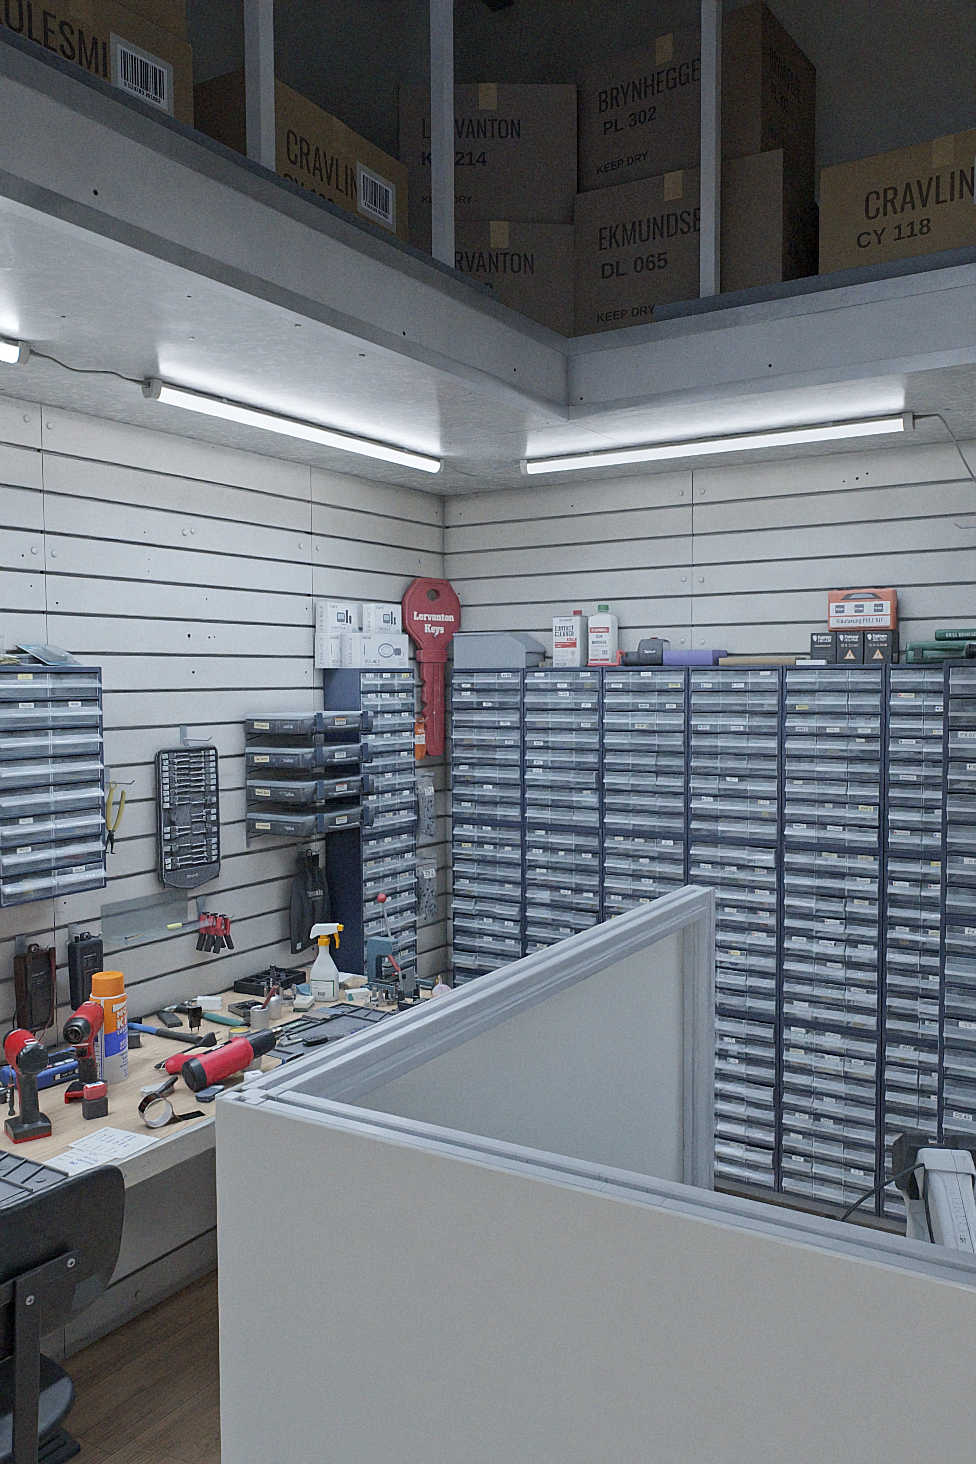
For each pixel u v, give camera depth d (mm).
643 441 3305
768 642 3659
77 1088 2528
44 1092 2586
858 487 3486
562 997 1484
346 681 3688
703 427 3123
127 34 2166
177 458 3194
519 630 4165
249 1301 930
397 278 2378
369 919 3741
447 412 2928
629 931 1567
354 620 3772
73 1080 2662
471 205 3192
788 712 3484
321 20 3691
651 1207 743
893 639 3368
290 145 2535
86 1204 1861
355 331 2263
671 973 1813
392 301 2366
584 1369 773
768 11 2927
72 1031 2471
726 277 2960
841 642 3426
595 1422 770
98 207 1741
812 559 3582
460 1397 827
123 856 3066
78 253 1822
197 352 2378
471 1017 1229
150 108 1890
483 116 3180
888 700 3323
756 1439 712
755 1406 711
